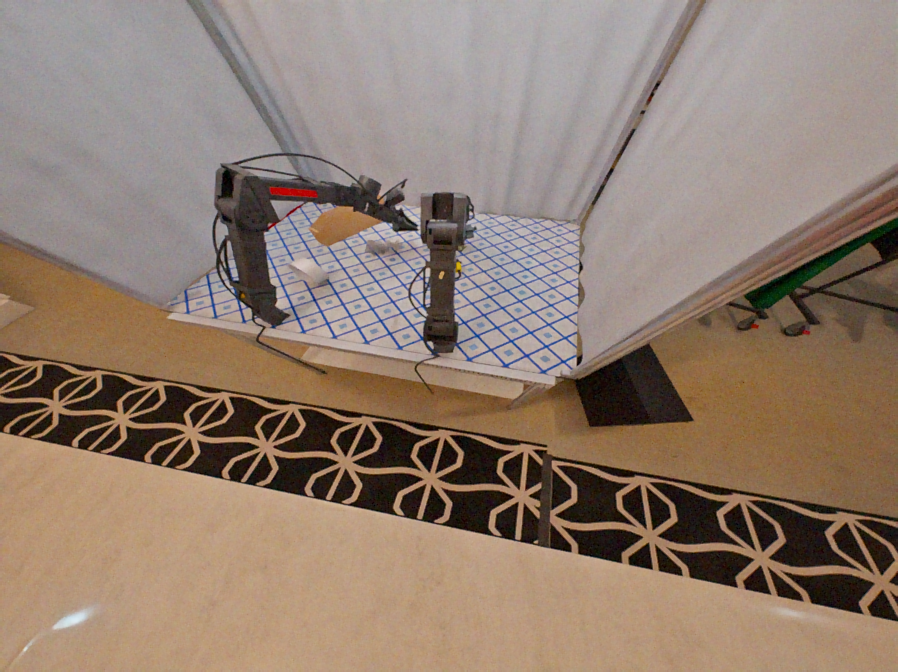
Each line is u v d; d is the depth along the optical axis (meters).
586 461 1.258
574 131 0.780
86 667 0.864
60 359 1.603
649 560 1.032
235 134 0.839
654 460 1.262
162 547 1.053
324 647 0.892
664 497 1.164
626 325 0.476
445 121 0.817
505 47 0.639
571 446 1.300
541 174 0.913
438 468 1.233
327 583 0.990
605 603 0.960
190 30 0.673
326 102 0.832
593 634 0.913
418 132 0.858
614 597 0.970
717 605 0.957
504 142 0.840
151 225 0.704
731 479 1.213
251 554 1.041
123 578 0.997
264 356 1.622
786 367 1.587
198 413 1.393
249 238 0.536
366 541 1.068
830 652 0.889
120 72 0.588
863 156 0.193
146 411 1.398
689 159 0.424
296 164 1.037
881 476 1.223
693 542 1.068
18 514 1.119
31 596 0.966
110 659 0.874
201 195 0.791
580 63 0.640
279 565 1.021
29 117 0.499
